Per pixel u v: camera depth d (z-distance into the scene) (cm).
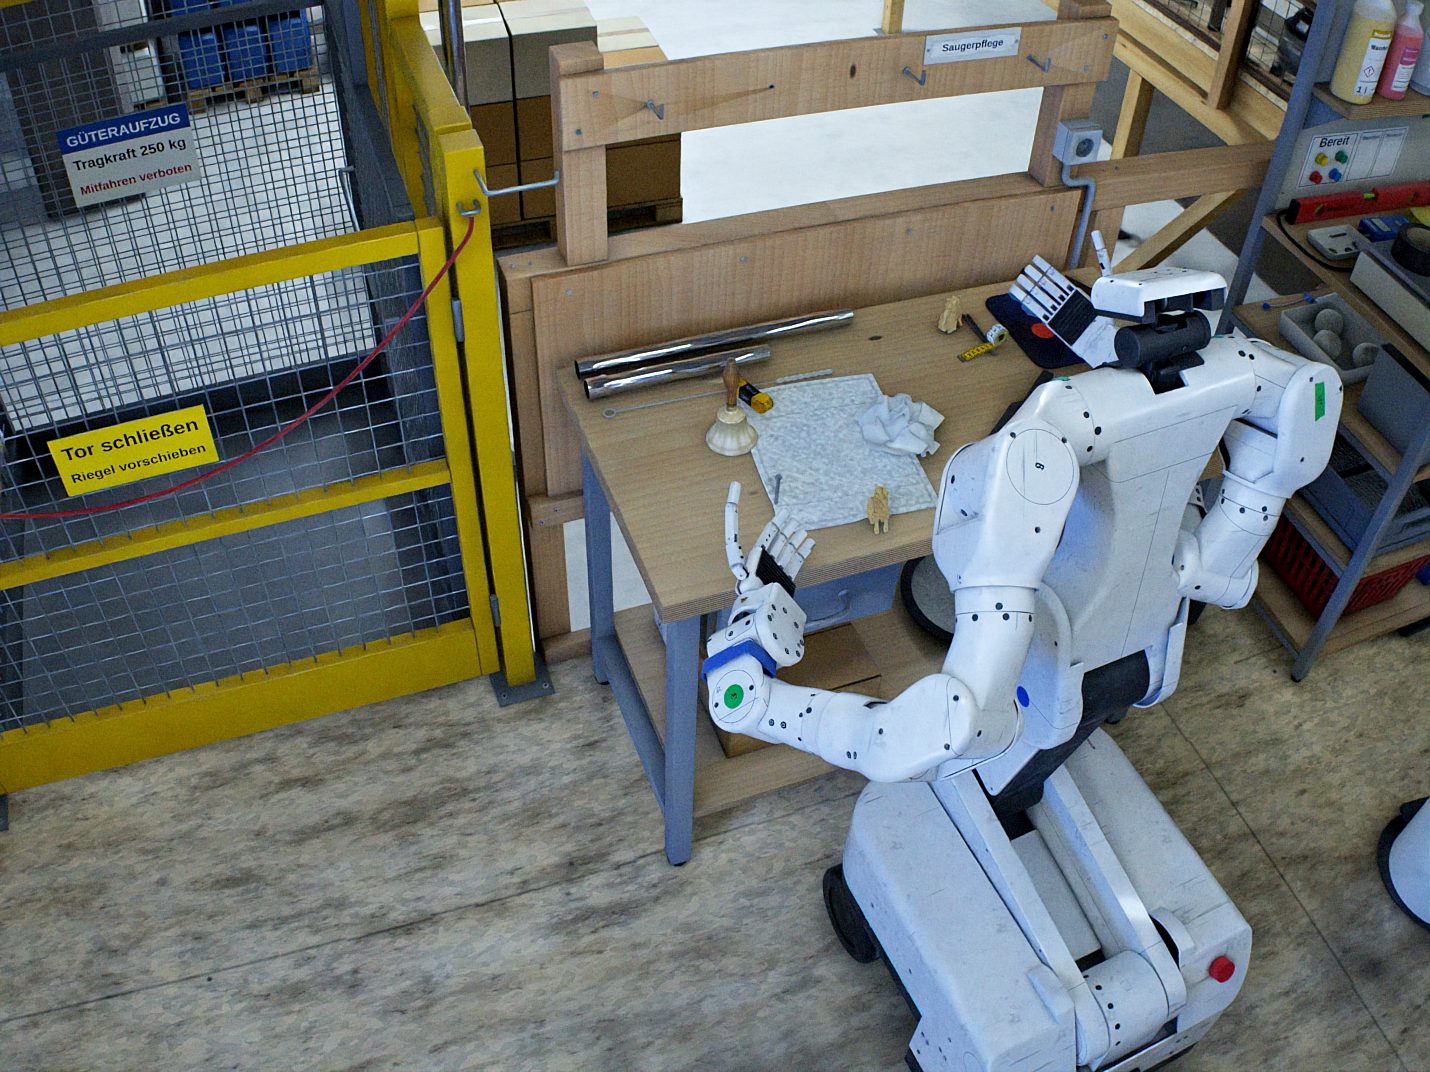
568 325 216.3
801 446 204.2
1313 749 261.2
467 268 195.2
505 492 230.6
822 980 225.2
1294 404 146.5
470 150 181.2
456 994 221.4
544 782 253.8
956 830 204.4
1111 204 242.0
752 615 158.6
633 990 223.2
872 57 198.6
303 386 330.9
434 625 281.3
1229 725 265.8
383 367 327.9
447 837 244.2
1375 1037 214.4
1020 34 204.4
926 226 228.0
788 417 209.0
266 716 251.2
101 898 230.6
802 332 223.8
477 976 224.1
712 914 234.3
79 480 197.8
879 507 189.1
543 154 585.4
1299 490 263.8
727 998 222.5
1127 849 201.8
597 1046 215.5
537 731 262.4
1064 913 203.9
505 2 564.3
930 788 211.3
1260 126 500.5
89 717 236.3
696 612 184.1
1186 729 265.0
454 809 248.7
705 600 182.9
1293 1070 210.8
